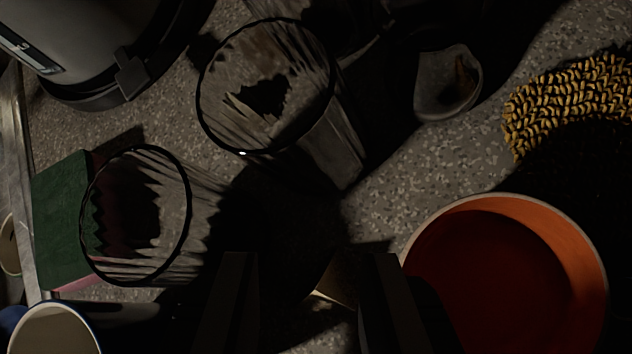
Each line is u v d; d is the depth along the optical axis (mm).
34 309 194
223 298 72
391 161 254
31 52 276
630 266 197
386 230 244
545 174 202
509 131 229
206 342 62
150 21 307
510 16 252
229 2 330
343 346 235
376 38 278
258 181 279
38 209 299
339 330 238
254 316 86
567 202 199
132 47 307
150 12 304
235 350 61
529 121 215
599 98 205
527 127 211
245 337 72
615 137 197
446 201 237
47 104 375
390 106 263
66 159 301
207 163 296
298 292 251
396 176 250
